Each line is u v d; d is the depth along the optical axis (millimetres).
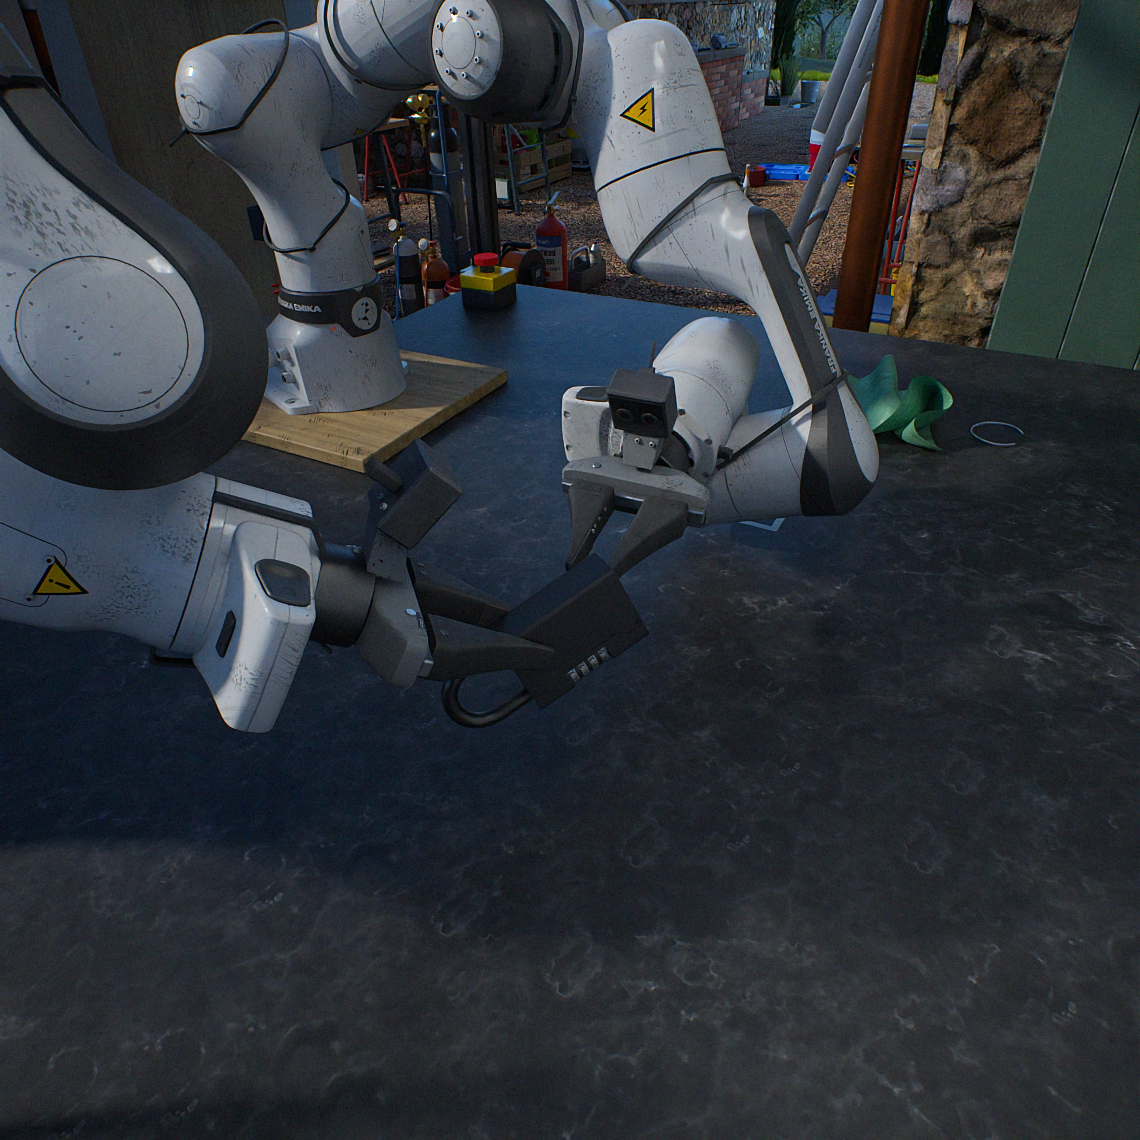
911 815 516
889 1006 419
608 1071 397
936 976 431
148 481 294
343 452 910
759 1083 391
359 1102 388
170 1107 388
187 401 275
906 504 826
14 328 251
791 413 660
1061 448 917
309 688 624
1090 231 1119
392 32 714
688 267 654
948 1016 415
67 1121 385
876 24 2932
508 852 500
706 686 616
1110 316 1158
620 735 577
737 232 635
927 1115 378
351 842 509
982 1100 383
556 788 540
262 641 340
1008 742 563
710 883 480
